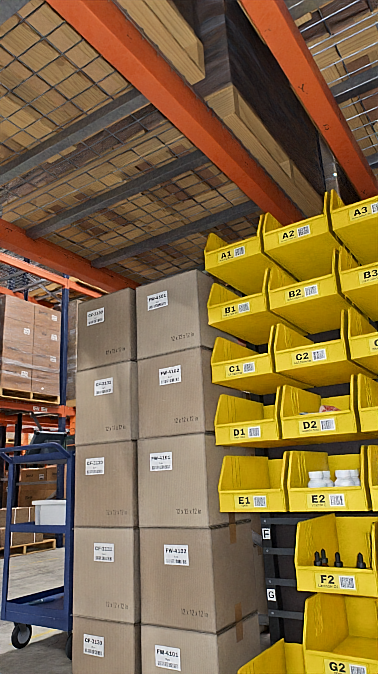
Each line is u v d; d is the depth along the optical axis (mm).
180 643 1639
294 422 1452
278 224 1781
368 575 1257
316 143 2719
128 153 1866
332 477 1718
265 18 1146
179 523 1734
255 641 1772
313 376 1622
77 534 1963
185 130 1499
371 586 1248
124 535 1833
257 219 2528
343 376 1646
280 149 1969
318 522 1551
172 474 1793
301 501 1392
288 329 1660
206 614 1612
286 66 1282
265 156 1835
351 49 1418
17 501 7436
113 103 1513
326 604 1478
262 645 2431
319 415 1409
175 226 2309
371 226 1501
